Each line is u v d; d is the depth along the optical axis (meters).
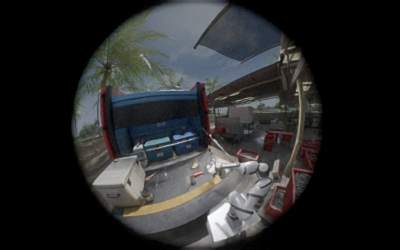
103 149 2.325
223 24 0.257
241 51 0.680
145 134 1.522
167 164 1.110
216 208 0.414
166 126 1.829
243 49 0.627
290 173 0.565
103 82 1.322
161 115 1.168
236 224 0.173
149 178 0.718
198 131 1.837
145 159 1.236
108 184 0.181
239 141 3.111
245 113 3.250
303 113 0.408
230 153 2.325
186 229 0.316
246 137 3.411
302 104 0.407
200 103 1.490
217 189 0.567
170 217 0.267
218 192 0.532
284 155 1.145
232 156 2.117
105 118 0.602
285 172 0.643
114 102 0.707
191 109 1.467
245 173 0.436
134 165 0.593
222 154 2.374
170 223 0.213
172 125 1.914
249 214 0.146
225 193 0.509
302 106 0.413
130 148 1.212
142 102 0.977
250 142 2.749
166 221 0.222
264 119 5.192
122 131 1.018
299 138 0.498
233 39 0.444
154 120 1.108
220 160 1.092
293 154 0.576
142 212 0.230
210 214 0.355
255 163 0.424
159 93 1.124
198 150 1.582
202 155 1.344
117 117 0.752
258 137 3.008
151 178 0.734
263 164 0.333
